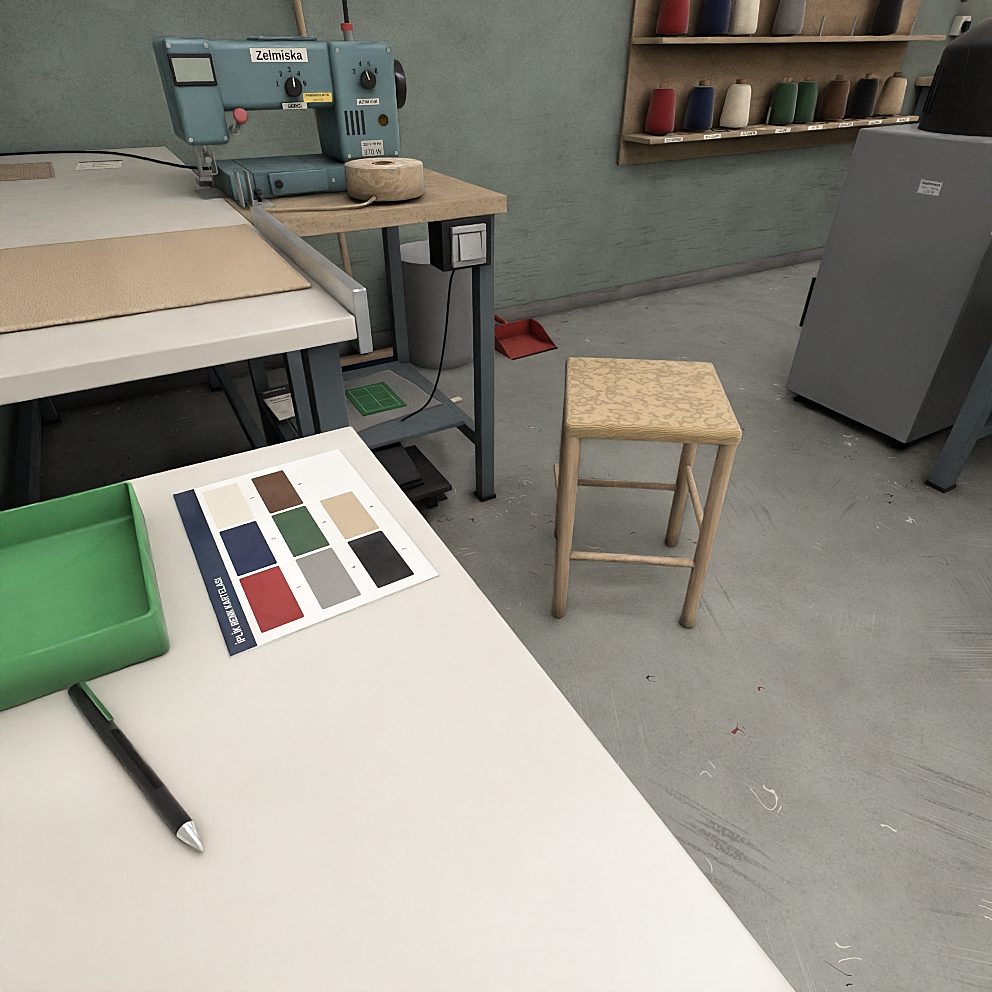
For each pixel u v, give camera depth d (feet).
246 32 6.694
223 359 2.416
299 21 6.714
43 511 1.625
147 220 3.942
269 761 1.159
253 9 6.631
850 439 7.015
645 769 3.831
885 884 3.318
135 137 6.676
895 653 4.561
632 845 1.037
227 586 1.524
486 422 5.623
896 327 6.426
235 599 1.489
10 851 1.034
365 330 2.632
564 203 9.451
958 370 6.439
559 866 1.011
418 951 0.918
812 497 6.122
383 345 9.138
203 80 4.060
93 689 1.289
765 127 9.965
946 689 4.310
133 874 1.004
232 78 4.164
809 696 4.260
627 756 3.901
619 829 1.058
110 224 3.852
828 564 5.336
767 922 3.173
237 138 7.105
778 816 3.602
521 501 6.072
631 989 0.882
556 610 4.786
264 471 1.934
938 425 6.838
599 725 4.077
